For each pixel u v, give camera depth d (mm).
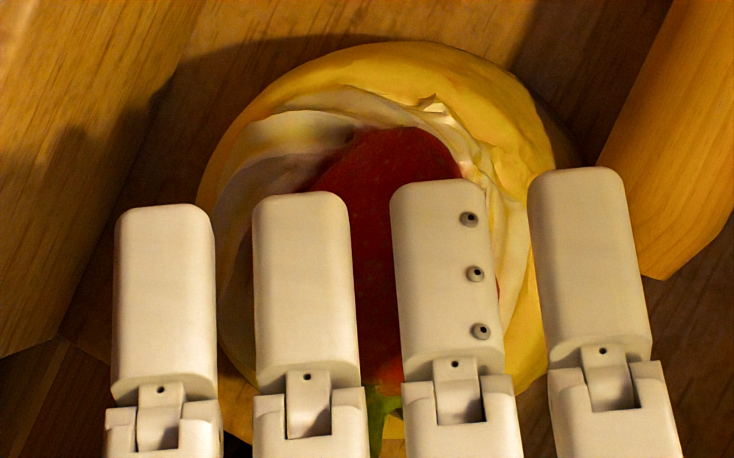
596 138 329
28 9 271
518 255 291
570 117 330
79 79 303
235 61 347
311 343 220
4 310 326
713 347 328
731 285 326
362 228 277
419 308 222
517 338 300
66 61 293
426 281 224
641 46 325
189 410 217
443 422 215
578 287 222
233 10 346
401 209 232
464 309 221
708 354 328
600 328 218
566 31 329
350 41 340
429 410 212
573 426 209
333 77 303
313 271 226
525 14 330
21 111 286
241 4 345
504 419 210
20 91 282
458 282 224
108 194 348
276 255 228
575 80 329
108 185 346
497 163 292
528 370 307
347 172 284
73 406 471
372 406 292
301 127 294
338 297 224
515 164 294
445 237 228
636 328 219
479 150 290
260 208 233
